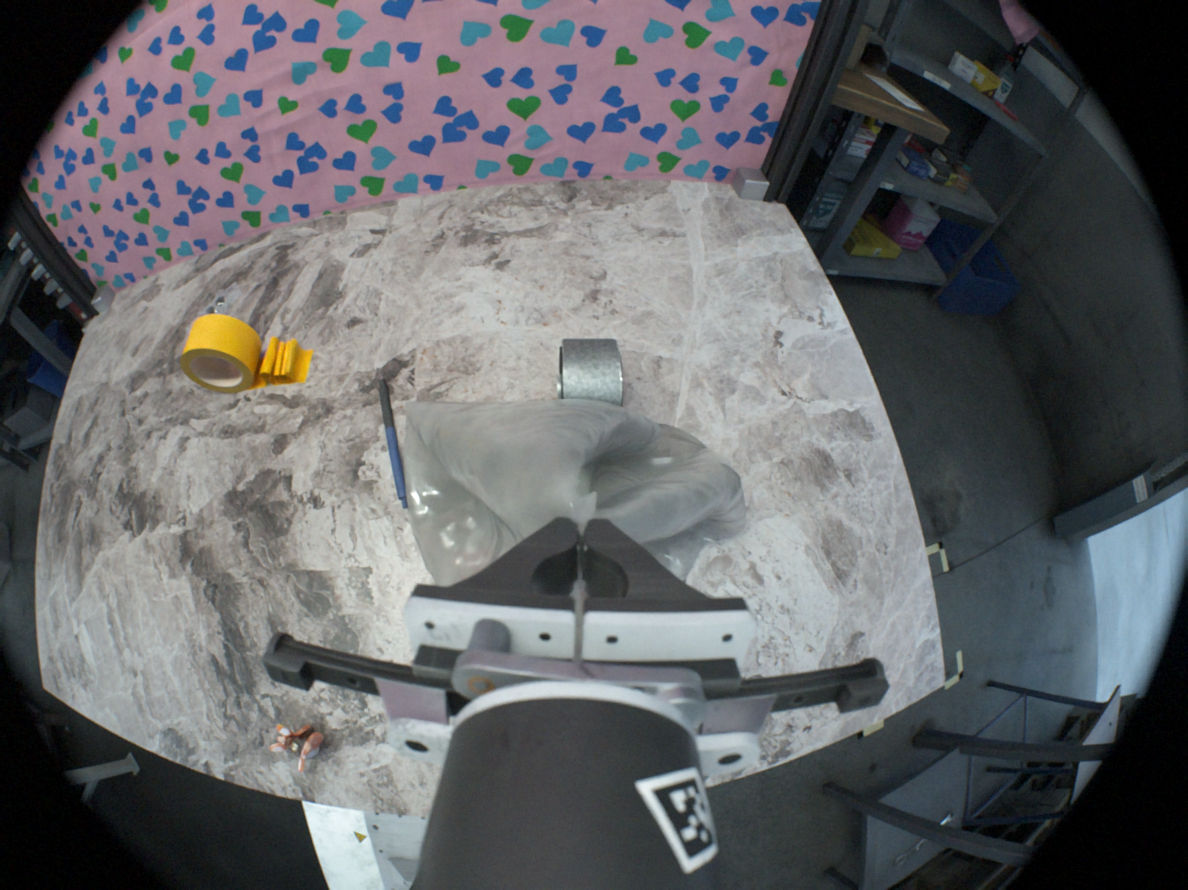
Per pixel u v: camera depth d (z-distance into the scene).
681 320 0.476
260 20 0.230
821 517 0.398
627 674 0.087
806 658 0.345
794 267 0.526
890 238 1.371
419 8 0.294
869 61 0.550
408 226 0.517
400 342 0.447
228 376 0.405
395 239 0.508
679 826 0.052
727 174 0.571
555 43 0.368
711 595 0.366
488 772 0.061
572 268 0.496
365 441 0.403
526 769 0.060
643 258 0.509
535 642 0.104
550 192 0.551
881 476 0.418
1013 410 1.349
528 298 0.476
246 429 0.399
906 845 0.561
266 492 0.375
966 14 0.512
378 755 0.293
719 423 0.430
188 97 0.269
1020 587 1.047
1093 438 1.024
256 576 0.343
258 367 0.427
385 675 0.099
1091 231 0.806
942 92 0.863
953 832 0.363
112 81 0.166
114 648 0.277
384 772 0.287
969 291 1.370
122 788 0.547
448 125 0.451
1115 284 0.754
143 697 0.264
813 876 0.702
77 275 0.377
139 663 0.279
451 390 0.428
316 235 0.512
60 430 0.370
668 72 0.413
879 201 1.423
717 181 0.584
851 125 0.786
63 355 0.642
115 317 0.457
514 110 0.448
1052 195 0.967
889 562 0.381
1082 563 1.075
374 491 0.385
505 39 0.354
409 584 0.356
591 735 0.066
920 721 0.890
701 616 0.103
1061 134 0.554
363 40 0.311
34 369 0.756
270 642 0.099
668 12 0.334
